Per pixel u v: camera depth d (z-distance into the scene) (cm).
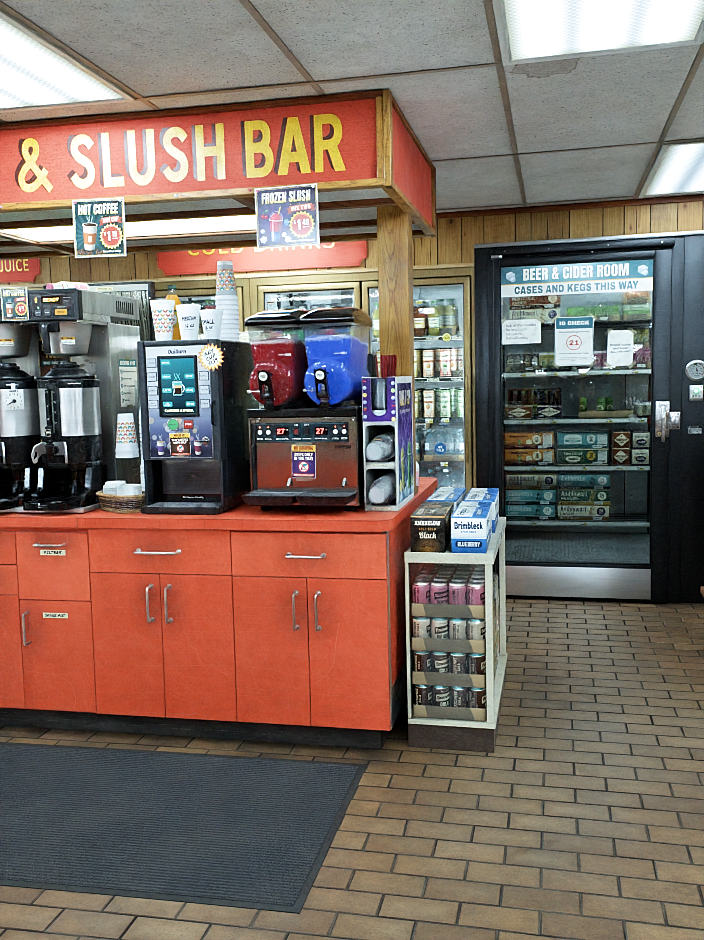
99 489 365.2
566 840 268.4
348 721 328.8
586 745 335.4
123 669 346.4
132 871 256.7
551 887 244.5
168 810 291.8
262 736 345.4
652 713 365.3
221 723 348.6
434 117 345.8
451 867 255.1
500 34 260.4
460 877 250.0
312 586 326.5
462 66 289.3
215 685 338.8
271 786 306.6
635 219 522.7
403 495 348.7
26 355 369.9
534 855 260.5
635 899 238.6
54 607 350.0
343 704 328.6
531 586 548.2
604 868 253.3
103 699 349.5
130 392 389.6
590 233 528.7
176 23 251.1
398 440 337.8
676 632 476.5
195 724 351.0
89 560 344.7
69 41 263.1
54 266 603.8
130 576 341.7
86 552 344.6
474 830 275.1
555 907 235.5
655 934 224.1
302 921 231.9
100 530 342.4
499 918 231.3
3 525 348.7
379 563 320.2
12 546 351.2
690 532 531.6
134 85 302.1
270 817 285.2
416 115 342.6
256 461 343.8
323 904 238.9
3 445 355.9
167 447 345.0
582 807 288.3
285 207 320.5
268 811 289.1
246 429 368.1
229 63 283.0
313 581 326.2
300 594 327.8
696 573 533.2
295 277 568.1
